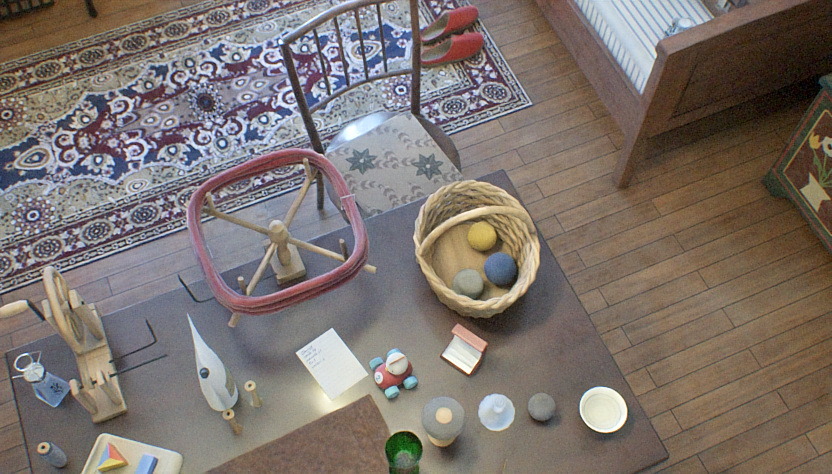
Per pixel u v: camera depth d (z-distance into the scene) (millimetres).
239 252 2970
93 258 2952
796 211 3054
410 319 2028
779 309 2873
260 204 3061
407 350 1991
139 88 3299
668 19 2790
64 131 3203
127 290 2901
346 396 1938
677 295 2897
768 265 2951
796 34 2712
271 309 1841
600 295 2896
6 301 2881
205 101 3270
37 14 3484
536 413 1876
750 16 2505
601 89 2958
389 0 2370
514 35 3437
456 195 2060
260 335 2008
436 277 1931
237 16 3473
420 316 2031
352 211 1926
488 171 3131
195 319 2026
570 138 3201
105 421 1910
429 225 2045
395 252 2112
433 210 2038
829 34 2803
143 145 3174
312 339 2003
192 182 3098
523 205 2176
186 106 3259
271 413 1919
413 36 2486
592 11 2880
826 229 2867
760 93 2952
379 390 1945
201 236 1906
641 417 1917
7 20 3468
